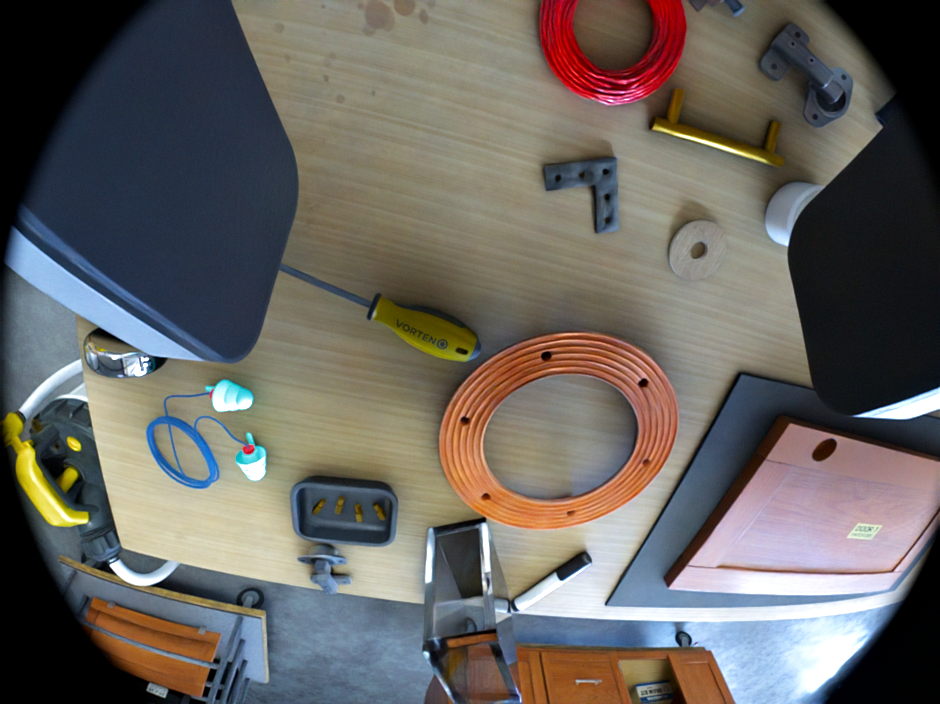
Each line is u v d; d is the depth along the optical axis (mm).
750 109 326
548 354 401
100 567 1653
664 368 429
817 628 2471
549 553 540
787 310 410
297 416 425
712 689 1855
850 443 468
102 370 314
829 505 521
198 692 1454
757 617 667
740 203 360
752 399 449
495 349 407
